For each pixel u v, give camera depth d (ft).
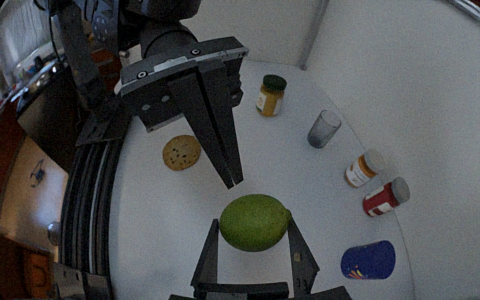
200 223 0.947
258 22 1.837
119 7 0.248
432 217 0.713
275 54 2.353
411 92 0.893
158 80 0.260
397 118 1.112
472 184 0.348
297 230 0.398
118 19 0.284
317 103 1.933
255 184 1.166
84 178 0.822
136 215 0.881
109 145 1.027
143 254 0.750
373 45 1.146
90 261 0.585
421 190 0.875
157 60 0.288
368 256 0.663
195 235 0.897
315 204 1.135
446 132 0.607
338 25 1.514
